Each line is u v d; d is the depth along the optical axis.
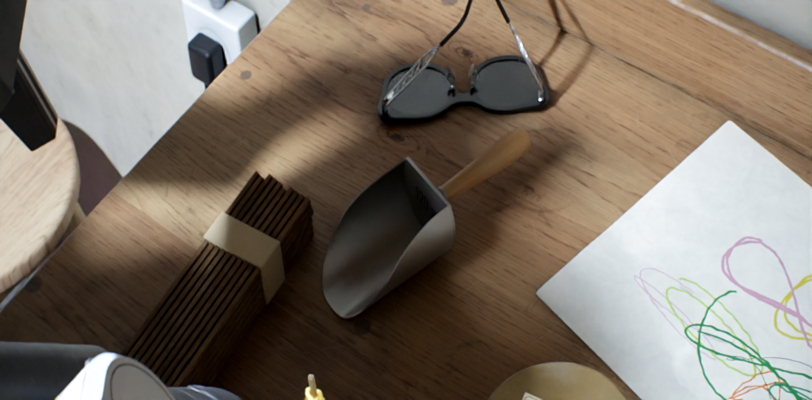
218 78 1.150
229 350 0.972
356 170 1.075
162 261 1.033
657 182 1.045
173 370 0.932
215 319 0.955
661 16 1.075
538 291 0.989
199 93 1.616
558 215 1.032
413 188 1.021
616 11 1.103
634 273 0.992
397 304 0.993
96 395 0.536
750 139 1.064
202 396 0.650
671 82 1.103
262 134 1.106
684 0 1.058
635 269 0.994
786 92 1.030
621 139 1.075
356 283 1.005
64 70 1.808
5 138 1.758
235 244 0.993
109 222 1.061
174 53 1.608
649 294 0.979
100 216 1.065
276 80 1.143
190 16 1.483
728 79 1.062
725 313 0.964
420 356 0.963
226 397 0.668
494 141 1.083
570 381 0.844
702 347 0.947
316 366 0.964
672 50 1.085
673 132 1.075
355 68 1.145
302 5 1.198
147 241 1.046
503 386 0.845
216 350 0.955
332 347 0.973
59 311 1.010
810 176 1.037
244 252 0.988
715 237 1.007
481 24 1.167
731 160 1.052
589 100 1.103
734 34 1.035
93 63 1.747
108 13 1.660
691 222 1.018
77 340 0.992
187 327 0.953
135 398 0.557
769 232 1.006
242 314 0.974
